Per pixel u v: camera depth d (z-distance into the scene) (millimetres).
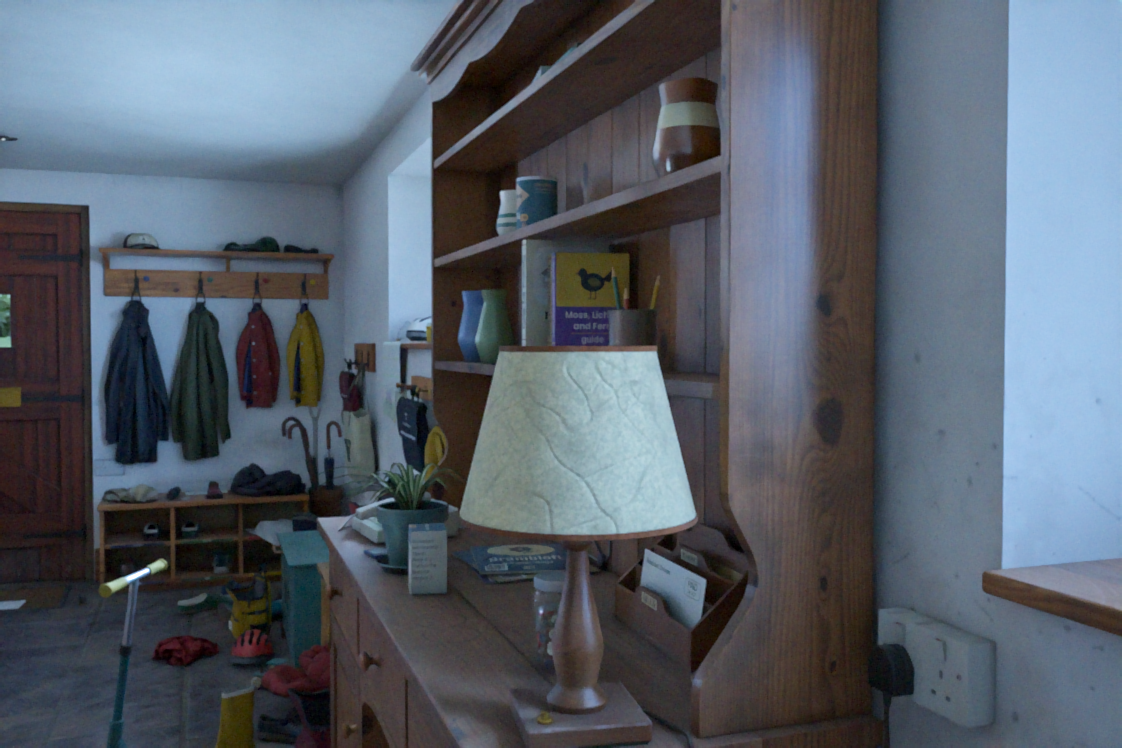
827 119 1162
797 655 1168
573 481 1035
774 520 1153
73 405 5503
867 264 1185
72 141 4616
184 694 3762
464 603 1715
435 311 2595
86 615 4836
